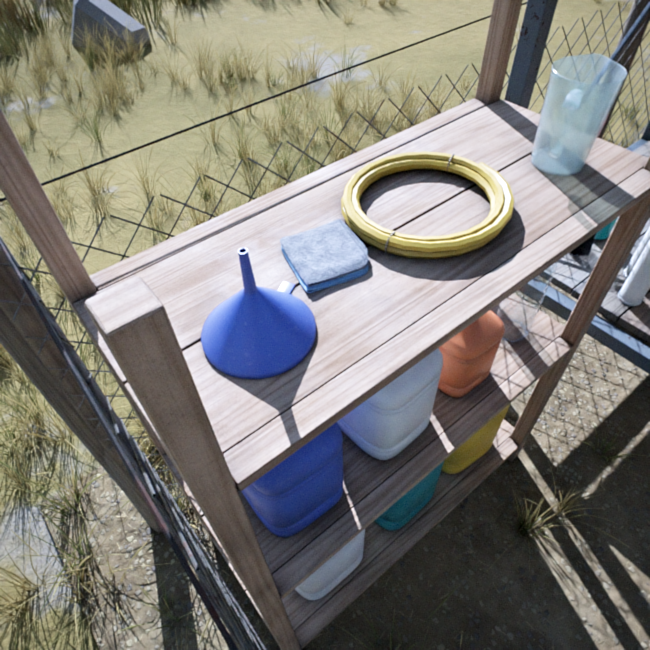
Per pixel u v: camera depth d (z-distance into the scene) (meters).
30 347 0.891
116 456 1.199
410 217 0.806
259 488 0.773
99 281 0.730
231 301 0.611
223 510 0.530
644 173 0.866
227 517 0.546
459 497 1.473
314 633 1.256
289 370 0.611
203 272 0.735
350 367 0.612
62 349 0.511
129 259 0.761
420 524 1.425
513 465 1.661
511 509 1.564
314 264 0.714
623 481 1.612
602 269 1.040
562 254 0.748
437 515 1.441
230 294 0.703
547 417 1.776
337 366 0.613
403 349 0.627
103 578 1.471
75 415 1.052
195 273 0.734
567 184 0.852
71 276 0.679
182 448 0.416
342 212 0.801
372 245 0.754
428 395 0.941
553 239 0.758
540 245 0.749
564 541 1.496
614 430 1.733
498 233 0.757
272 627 0.942
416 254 0.728
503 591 1.412
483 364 1.063
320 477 0.828
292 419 0.565
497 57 0.992
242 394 0.590
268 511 0.837
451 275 0.713
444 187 0.859
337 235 0.756
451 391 1.101
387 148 0.952
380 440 0.958
